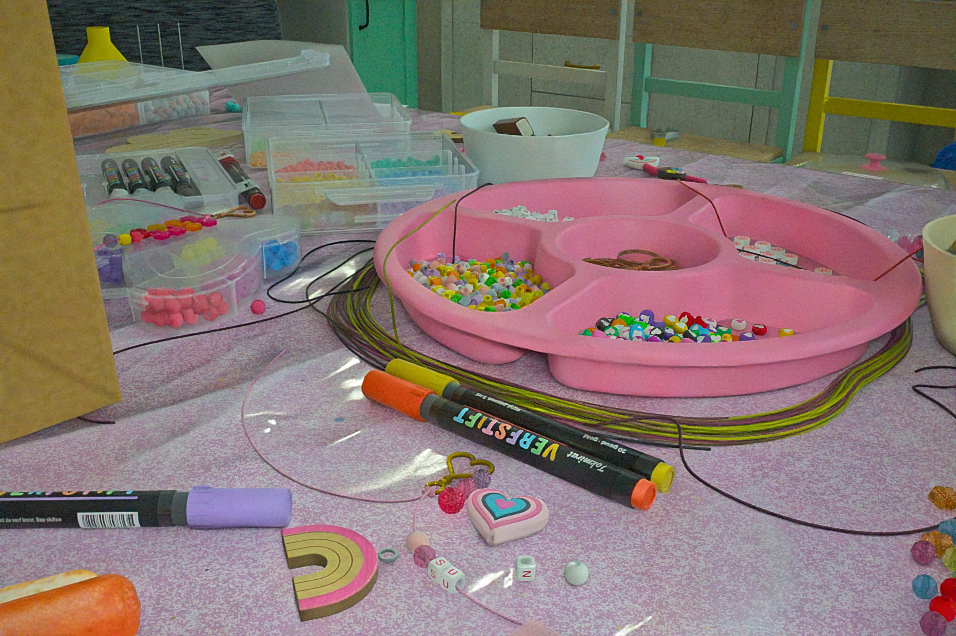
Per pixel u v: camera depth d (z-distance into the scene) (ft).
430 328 1.575
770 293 1.632
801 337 1.376
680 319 1.581
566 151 2.246
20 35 1.160
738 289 1.656
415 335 1.616
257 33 5.747
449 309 1.463
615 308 1.617
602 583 1.023
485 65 8.675
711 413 1.372
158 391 1.422
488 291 1.635
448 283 1.699
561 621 0.968
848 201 2.383
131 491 1.103
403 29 12.739
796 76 7.052
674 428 1.307
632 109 7.940
